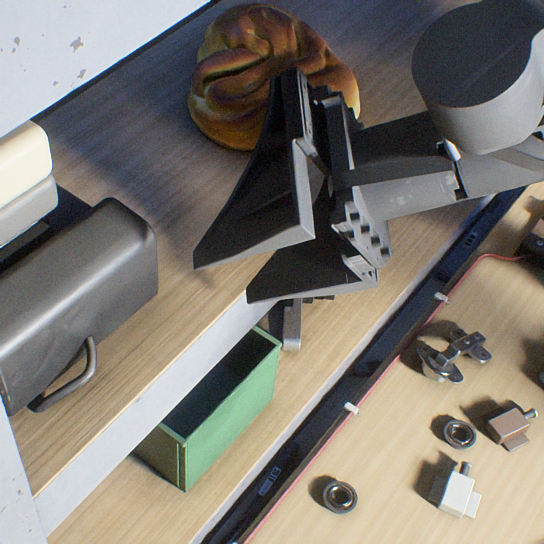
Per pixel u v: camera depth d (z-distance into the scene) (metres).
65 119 0.686
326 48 0.705
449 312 1.024
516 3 0.411
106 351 0.547
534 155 0.464
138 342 0.553
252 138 0.666
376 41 0.784
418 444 0.906
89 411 0.518
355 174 0.479
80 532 0.799
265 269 0.571
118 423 0.522
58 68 0.314
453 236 1.088
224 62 0.675
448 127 0.433
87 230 0.514
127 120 0.691
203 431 0.777
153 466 0.842
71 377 0.532
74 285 0.492
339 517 0.847
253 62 0.684
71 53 0.316
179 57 0.749
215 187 0.649
